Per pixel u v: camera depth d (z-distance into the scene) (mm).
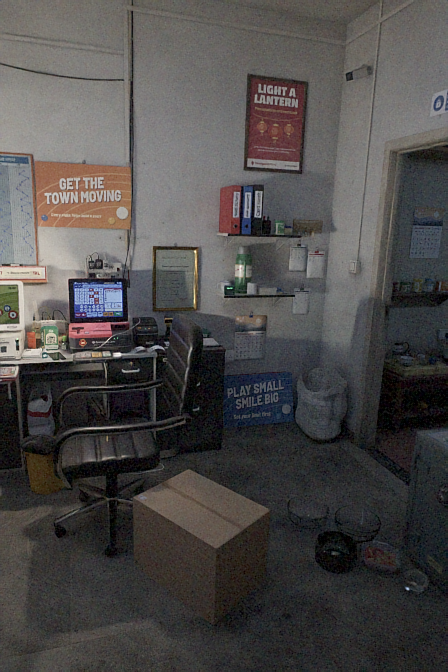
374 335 3288
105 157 3148
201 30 3144
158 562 2077
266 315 3749
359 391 3430
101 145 3124
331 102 3518
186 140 3275
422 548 2185
